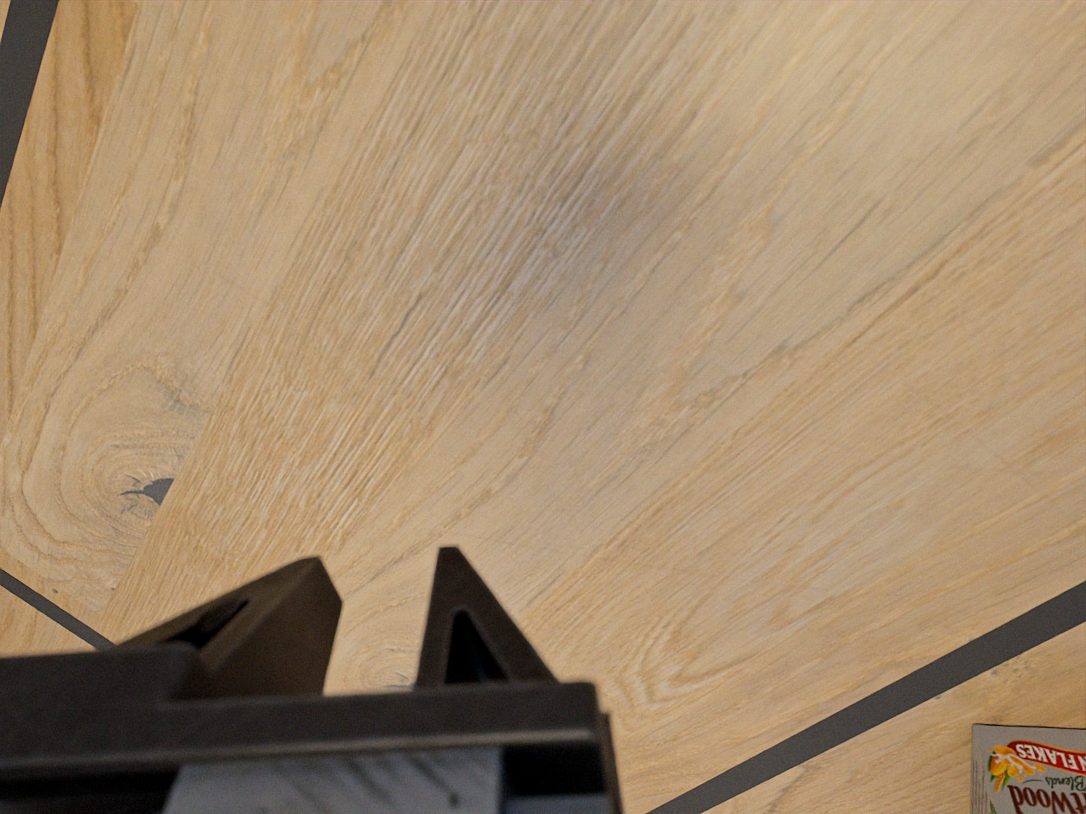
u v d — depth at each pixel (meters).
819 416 0.353
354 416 0.423
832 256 0.316
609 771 0.100
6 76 0.371
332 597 0.153
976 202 0.292
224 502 0.485
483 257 0.356
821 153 0.298
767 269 0.325
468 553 0.454
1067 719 0.404
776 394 0.353
